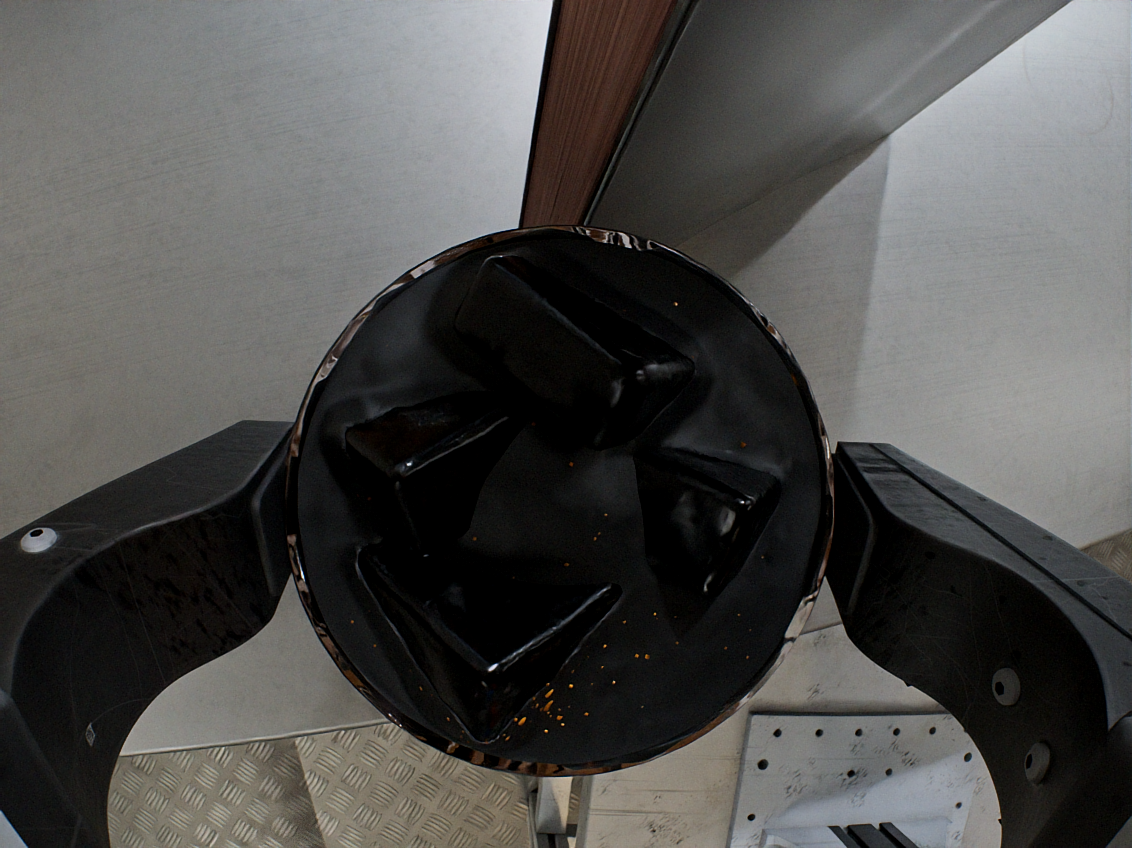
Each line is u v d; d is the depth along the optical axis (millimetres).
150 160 221
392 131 231
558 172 144
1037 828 62
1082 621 68
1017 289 256
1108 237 263
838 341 247
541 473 92
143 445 221
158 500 83
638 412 86
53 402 217
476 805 993
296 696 225
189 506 82
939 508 90
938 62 157
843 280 248
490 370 93
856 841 535
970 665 84
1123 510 261
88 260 219
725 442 103
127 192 220
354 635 98
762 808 543
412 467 85
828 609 245
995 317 255
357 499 96
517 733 95
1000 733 79
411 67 232
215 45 224
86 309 219
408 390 97
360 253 229
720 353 104
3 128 214
